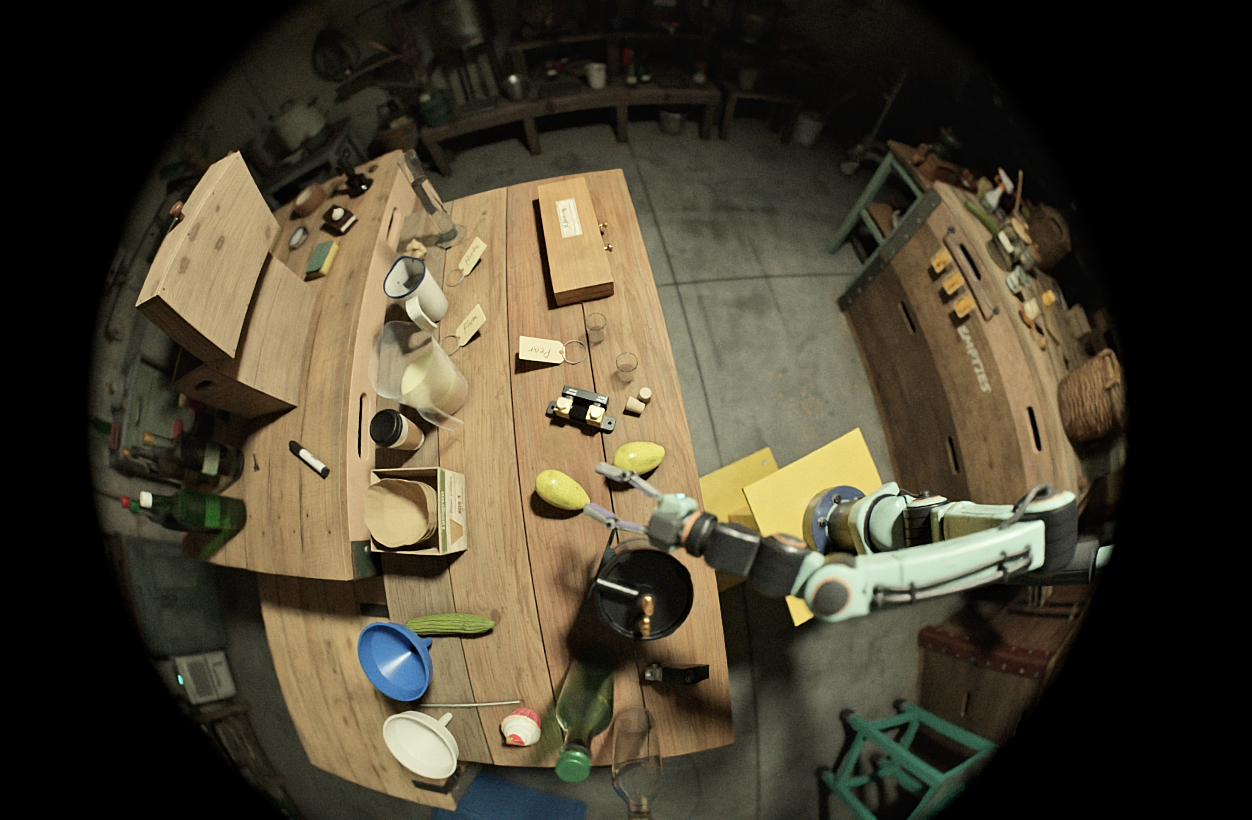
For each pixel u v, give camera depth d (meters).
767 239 1.670
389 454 0.612
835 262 1.626
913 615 1.121
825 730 1.006
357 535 0.554
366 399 0.674
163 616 0.657
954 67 1.036
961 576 0.163
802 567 0.251
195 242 0.229
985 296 0.664
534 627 0.522
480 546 0.562
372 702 0.659
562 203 0.698
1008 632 0.634
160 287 0.179
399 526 0.512
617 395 0.624
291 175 1.583
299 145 1.402
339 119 1.655
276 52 0.767
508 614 0.529
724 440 1.397
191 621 0.881
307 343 0.624
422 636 0.518
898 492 0.465
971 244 0.682
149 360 0.869
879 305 1.255
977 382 0.794
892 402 1.284
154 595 0.649
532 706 0.481
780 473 0.708
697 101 1.619
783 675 1.116
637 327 0.658
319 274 0.665
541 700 0.484
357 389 0.634
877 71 1.558
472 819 0.695
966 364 0.835
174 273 0.201
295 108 1.145
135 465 0.767
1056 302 0.587
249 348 0.449
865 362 1.438
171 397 1.062
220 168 0.238
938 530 0.325
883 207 1.259
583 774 0.224
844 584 0.212
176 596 0.837
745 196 1.765
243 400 0.489
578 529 0.566
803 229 1.692
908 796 0.630
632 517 0.568
